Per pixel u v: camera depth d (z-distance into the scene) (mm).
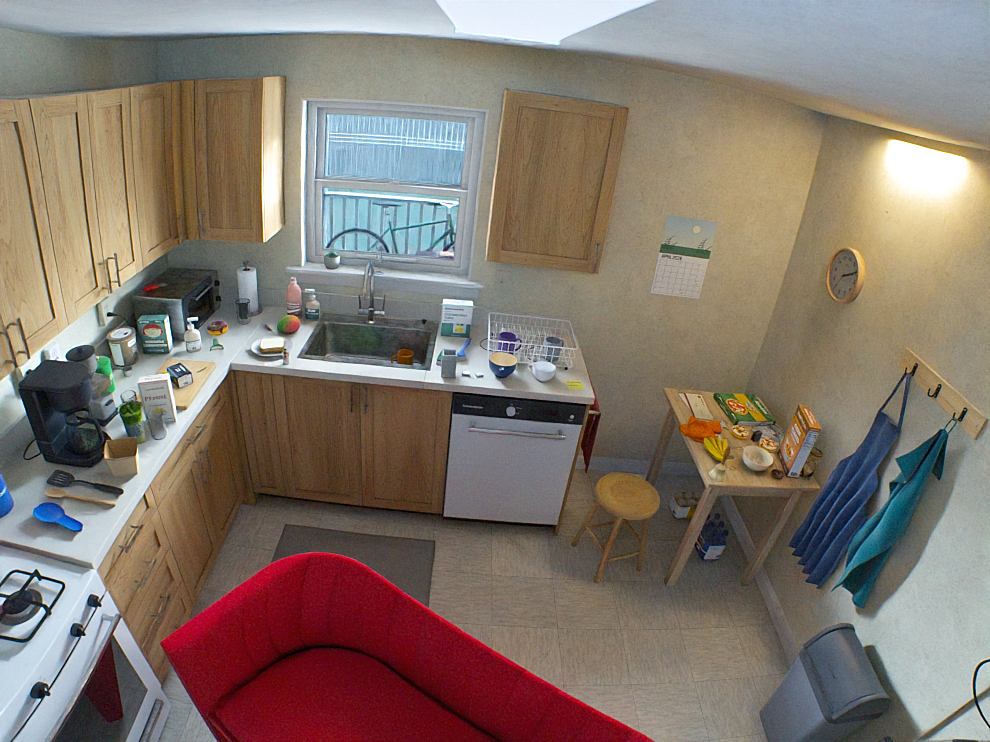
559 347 2615
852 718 1577
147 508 1778
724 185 2632
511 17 608
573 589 2677
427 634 1617
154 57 2226
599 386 3229
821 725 1637
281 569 1682
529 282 2910
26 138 1261
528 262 2538
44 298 1474
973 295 1523
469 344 2809
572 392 2520
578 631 2457
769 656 2355
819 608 2205
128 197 1883
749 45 862
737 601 2662
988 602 1331
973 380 1508
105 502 1554
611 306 2977
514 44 2210
